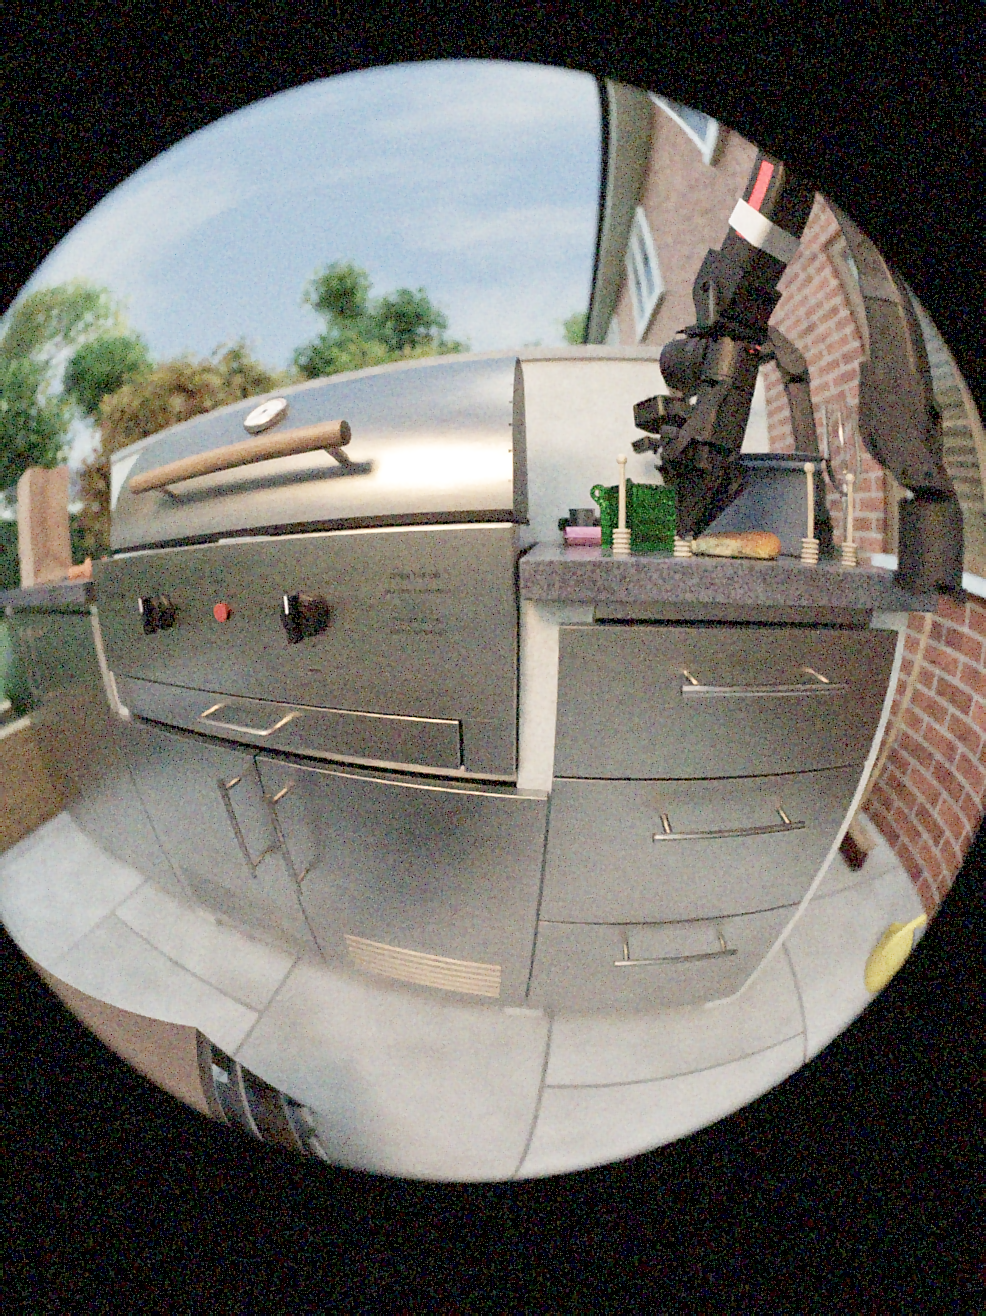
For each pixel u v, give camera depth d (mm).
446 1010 615
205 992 547
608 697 397
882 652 311
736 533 375
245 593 461
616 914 457
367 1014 592
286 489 476
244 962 670
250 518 492
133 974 500
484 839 469
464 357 915
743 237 193
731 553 372
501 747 439
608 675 392
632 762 406
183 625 500
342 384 536
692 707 379
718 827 400
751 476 461
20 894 474
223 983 591
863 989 258
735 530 497
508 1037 542
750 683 360
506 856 468
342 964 625
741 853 400
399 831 495
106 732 639
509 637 402
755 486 461
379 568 415
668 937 451
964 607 505
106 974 445
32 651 629
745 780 381
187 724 583
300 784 516
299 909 601
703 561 328
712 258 238
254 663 481
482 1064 479
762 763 373
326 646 450
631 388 858
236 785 552
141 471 573
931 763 595
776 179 99
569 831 441
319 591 437
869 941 416
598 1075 416
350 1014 586
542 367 893
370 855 519
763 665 353
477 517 430
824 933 551
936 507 116
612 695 395
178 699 545
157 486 463
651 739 396
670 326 3022
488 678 416
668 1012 530
